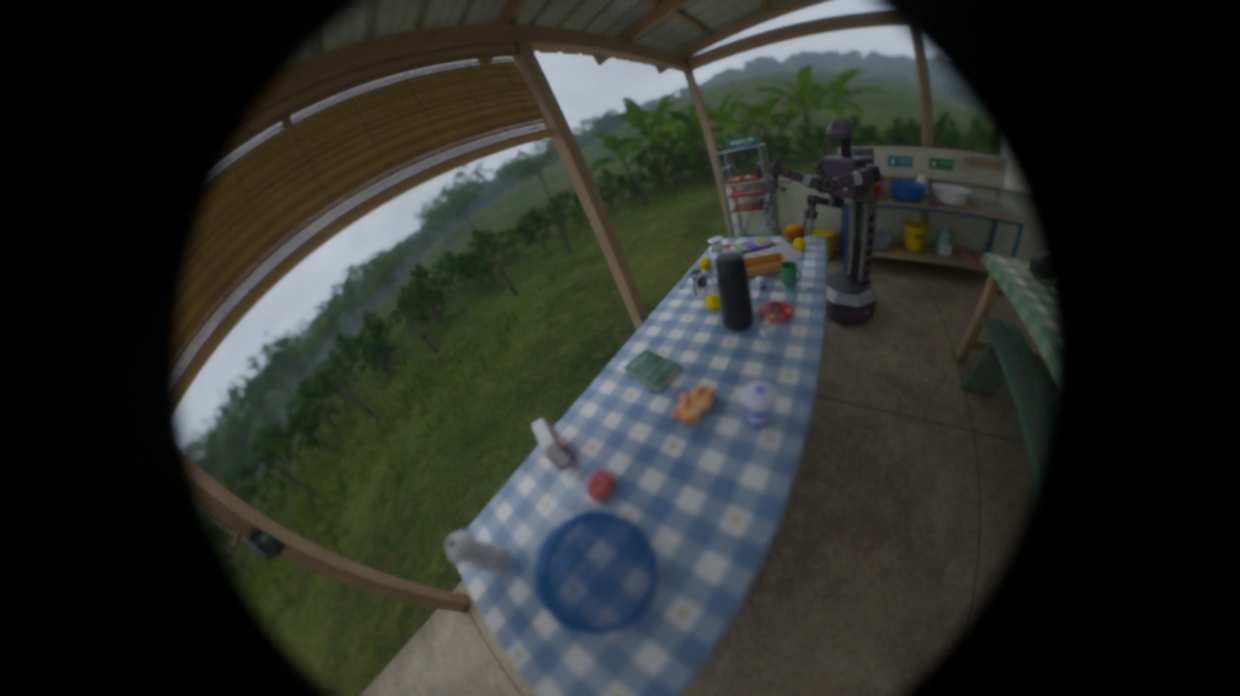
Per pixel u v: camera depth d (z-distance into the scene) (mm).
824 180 995
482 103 765
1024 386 338
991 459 498
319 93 299
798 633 575
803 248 1200
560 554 477
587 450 820
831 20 717
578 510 667
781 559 837
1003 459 444
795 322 869
